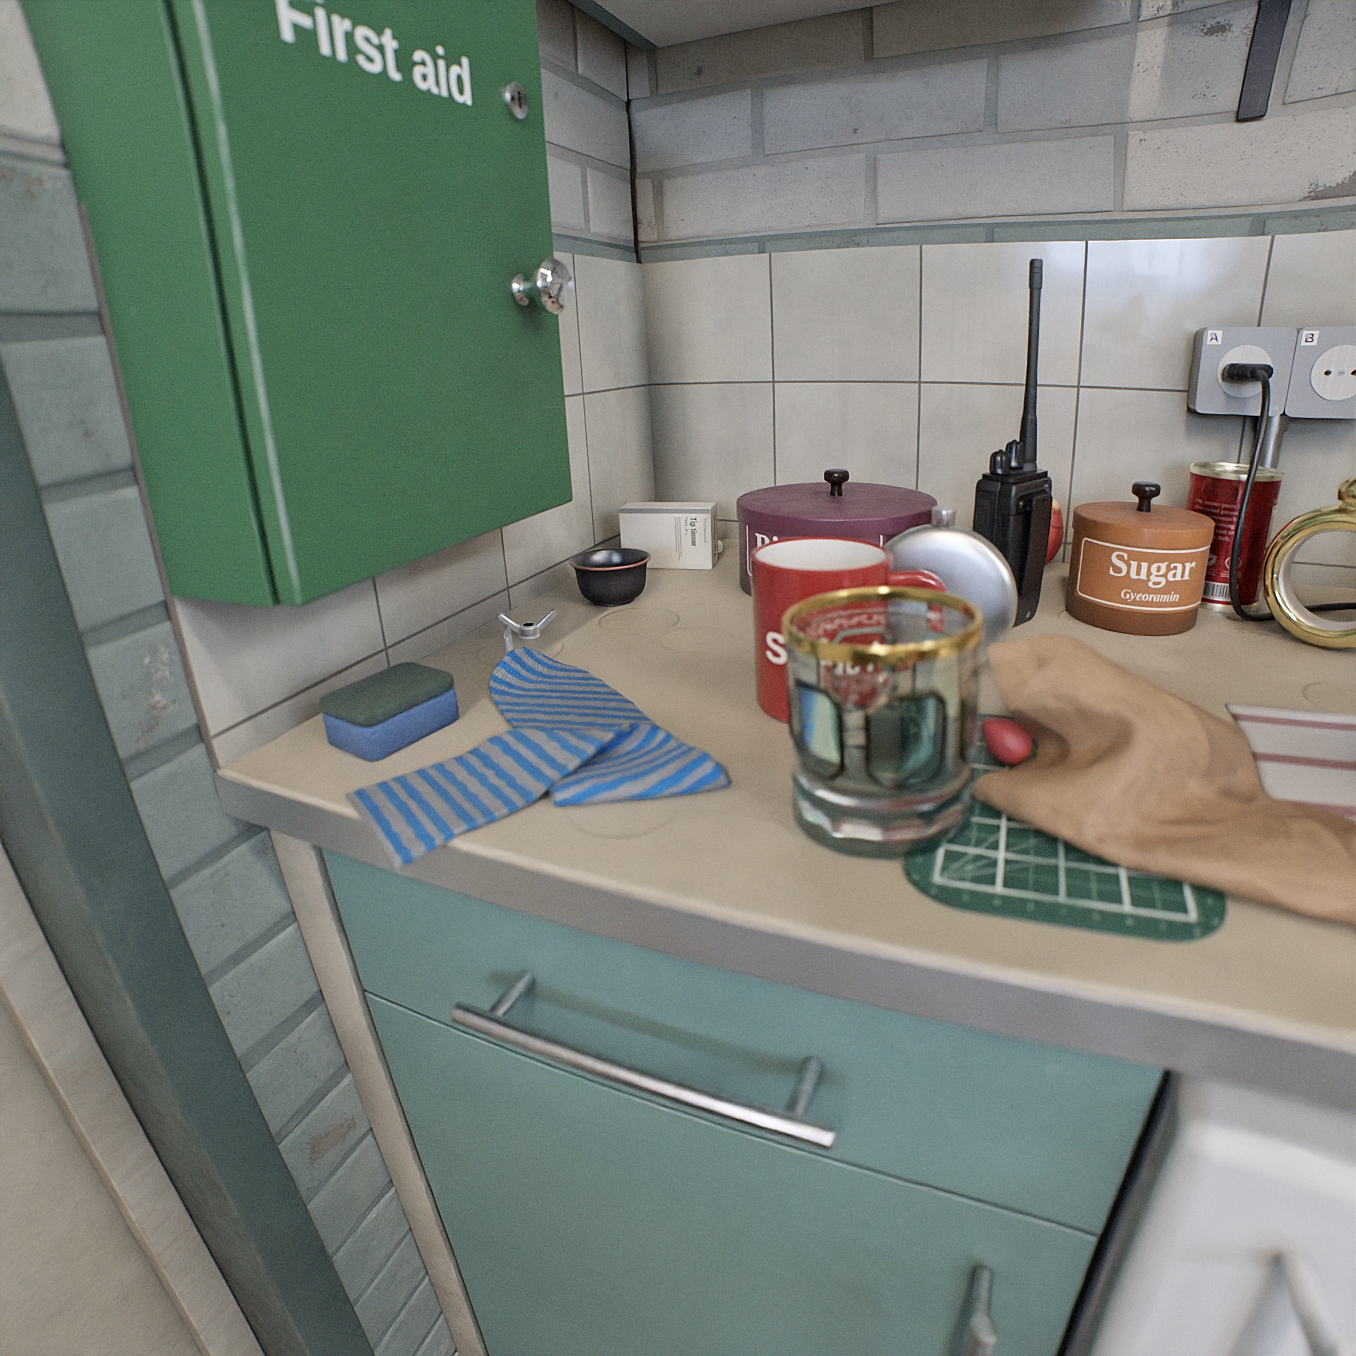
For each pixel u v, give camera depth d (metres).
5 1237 0.420
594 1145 0.463
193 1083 0.424
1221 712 0.434
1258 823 0.309
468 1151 0.537
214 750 0.432
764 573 0.432
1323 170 0.556
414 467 0.411
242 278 0.302
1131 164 0.607
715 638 0.596
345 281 0.350
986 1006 0.272
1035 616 0.608
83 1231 0.460
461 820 0.374
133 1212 0.468
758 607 0.447
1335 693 0.446
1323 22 0.529
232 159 0.286
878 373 0.762
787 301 0.772
